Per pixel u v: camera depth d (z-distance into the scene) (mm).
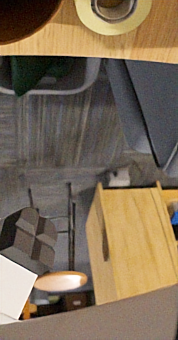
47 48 255
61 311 4464
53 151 1778
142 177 2113
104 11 225
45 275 1706
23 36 154
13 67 1040
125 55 272
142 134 842
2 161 1787
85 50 262
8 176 1910
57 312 4446
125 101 893
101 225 2017
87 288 4220
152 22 246
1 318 92
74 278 1766
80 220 2498
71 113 1561
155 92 692
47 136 1672
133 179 2118
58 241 2778
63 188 2095
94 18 218
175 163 646
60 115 1562
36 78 1099
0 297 99
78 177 2015
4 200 2123
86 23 221
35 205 2226
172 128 618
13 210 2246
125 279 1726
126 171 1992
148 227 1947
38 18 157
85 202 2279
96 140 1751
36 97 1446
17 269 104
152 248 1865
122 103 920
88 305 4192
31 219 108
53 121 1589
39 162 1841
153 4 232
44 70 1114
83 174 1996
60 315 55
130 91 880
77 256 3139
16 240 98
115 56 271
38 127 1608
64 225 2535
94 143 1769
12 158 1778
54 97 1462
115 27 227
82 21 219
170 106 619
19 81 1060
